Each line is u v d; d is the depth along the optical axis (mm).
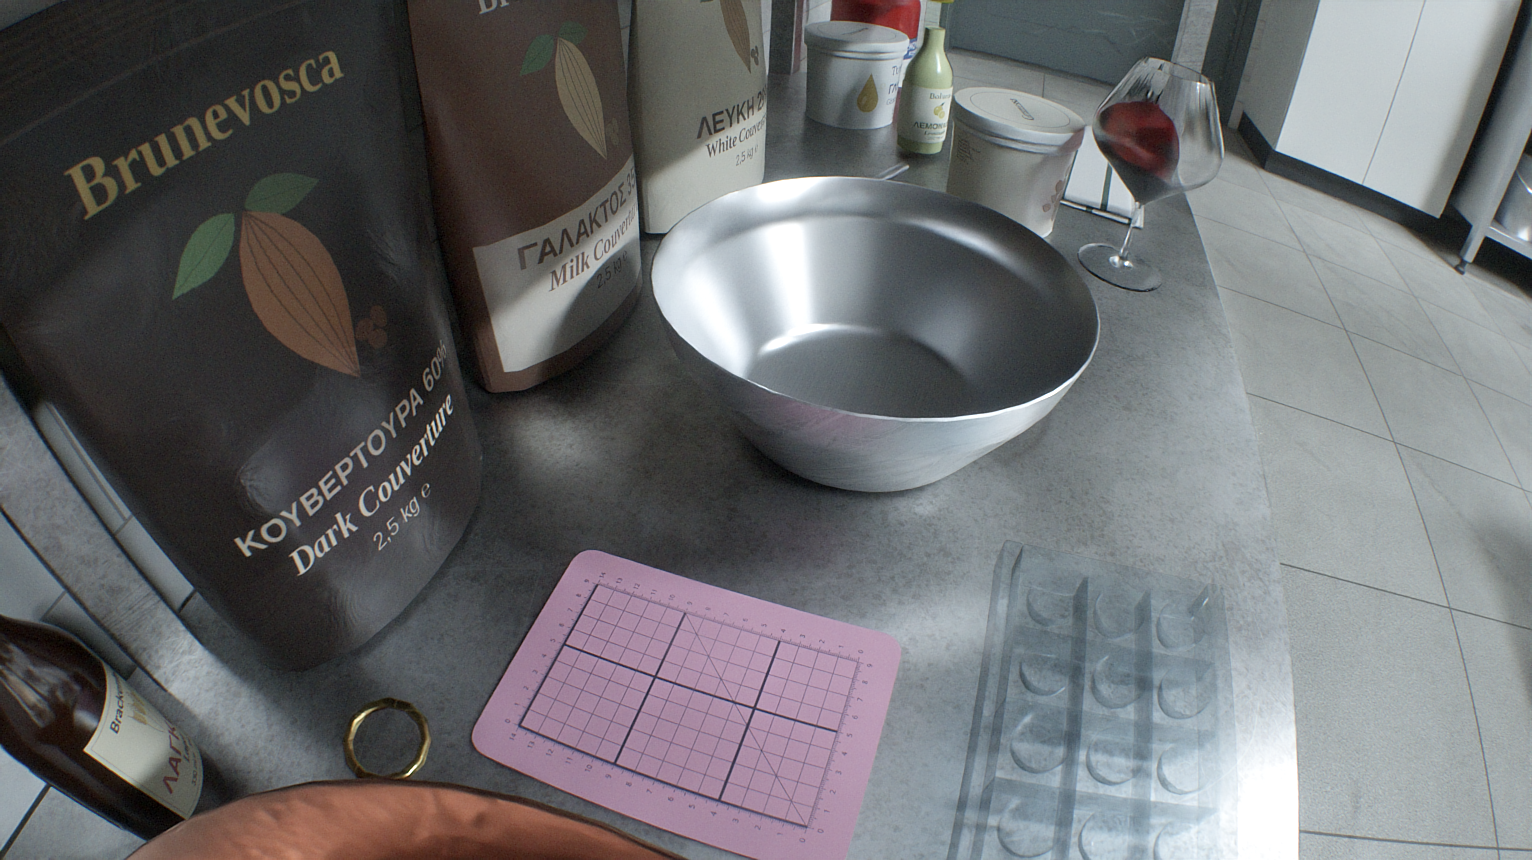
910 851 285
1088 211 765
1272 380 983
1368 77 1415
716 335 480
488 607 366
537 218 420
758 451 463
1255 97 1854
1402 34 1295
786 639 363
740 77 616
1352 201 1688
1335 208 1631
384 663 333
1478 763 504
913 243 527
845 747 320
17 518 198
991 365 492
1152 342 582
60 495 221
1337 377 1008
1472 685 577
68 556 228
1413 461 864
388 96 288
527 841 191
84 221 164
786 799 300
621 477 441
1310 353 1053
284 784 274
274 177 234
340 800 178
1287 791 294
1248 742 318
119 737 193
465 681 332
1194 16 803
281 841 175
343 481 295
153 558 340
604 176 466
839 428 337
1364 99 1458
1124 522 432
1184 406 521
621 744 314
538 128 399
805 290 533
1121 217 755
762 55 657
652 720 325
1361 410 947
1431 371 1060
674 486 438
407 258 315
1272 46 1710
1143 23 1979
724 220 486
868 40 820
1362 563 719
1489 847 432
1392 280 1336
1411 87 1369
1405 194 1556
